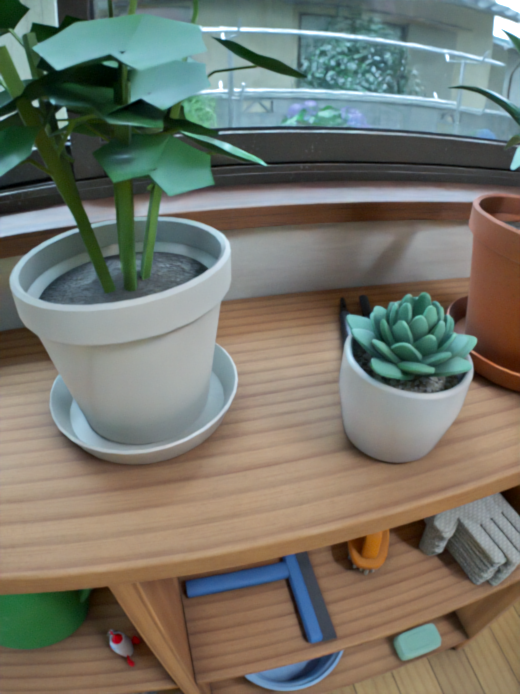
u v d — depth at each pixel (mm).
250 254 421
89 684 414
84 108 147
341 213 404
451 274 495
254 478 261
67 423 281
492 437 285
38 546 214
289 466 269
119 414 250
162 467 266
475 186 491
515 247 270
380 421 242
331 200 399
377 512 239
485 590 515
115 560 211
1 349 367
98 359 216
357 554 543
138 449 272
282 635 482
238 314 417
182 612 491
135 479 257
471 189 476
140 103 176
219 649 466
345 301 441
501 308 308
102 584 214
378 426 245
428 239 459
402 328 232
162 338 220
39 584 203
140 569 212
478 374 344
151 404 249
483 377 341
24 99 151
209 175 183
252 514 239
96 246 221
